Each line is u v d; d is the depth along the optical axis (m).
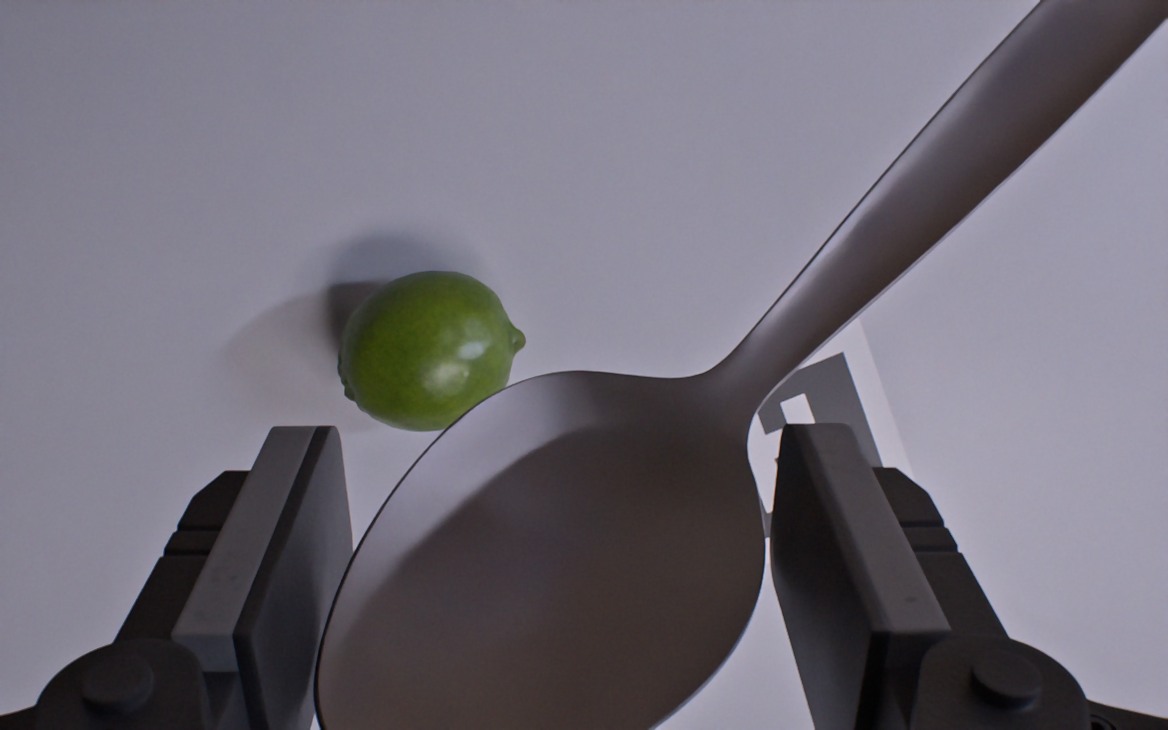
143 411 0.436
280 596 0.093
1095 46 0.147
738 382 0.132
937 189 0.140
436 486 0.123
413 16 0.417
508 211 0.432
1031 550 0.474
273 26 0.414
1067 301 0.455
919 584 0.089
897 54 0.432
